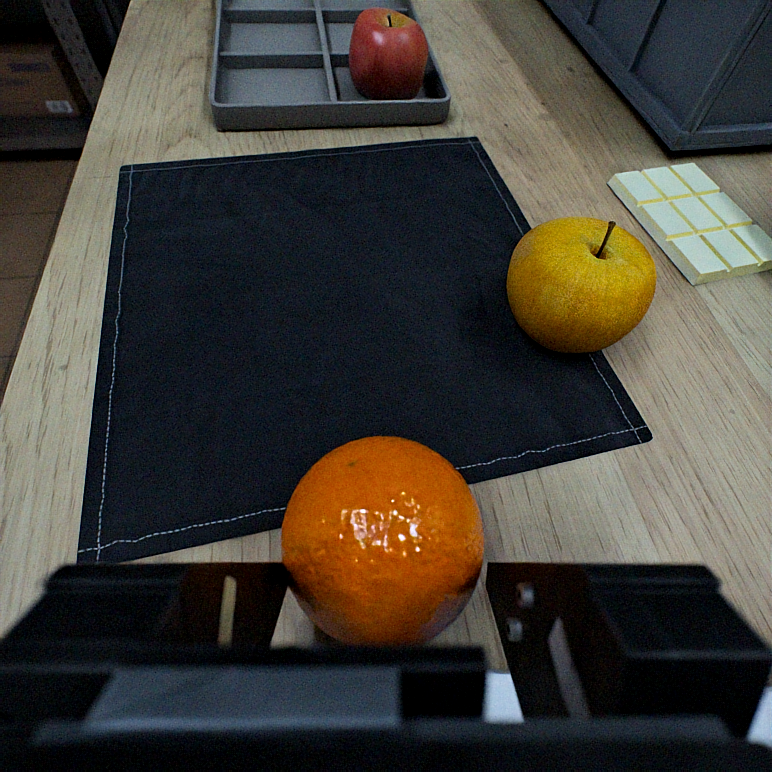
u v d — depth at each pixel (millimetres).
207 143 373
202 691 63
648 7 402
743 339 297
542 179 374
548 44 506
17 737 70
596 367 277
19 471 224
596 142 408
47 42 1515
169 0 507
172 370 257
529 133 409
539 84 457
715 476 245
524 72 468
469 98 435
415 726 64
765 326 304
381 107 384
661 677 75
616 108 442
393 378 263
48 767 54
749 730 79
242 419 244
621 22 436
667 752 56
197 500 220
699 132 380
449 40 496
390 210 340
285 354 267
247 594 125
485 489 234
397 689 64
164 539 210
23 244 1474
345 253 313
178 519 215
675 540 226
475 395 260
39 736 63
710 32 348
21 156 1705
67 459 229
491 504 230
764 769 55
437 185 359
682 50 375
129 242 307
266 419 244
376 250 317
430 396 258
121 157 357
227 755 55
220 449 234
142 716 60
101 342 264
